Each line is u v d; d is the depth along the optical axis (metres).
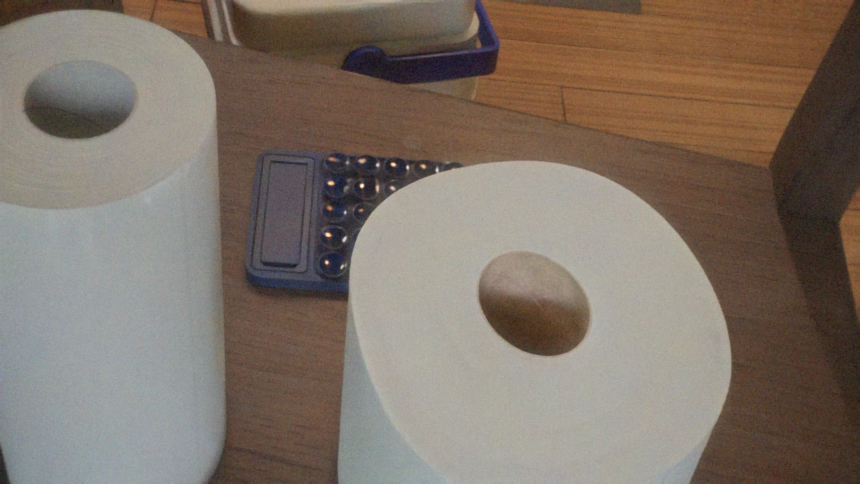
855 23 0.517
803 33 1.520
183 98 0.333
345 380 0.385
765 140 1.358
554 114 1.340
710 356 0.362
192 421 0.386
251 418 0.442
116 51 0.343
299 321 0.477
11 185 0.300
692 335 0.367
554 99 1.360
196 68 0.343
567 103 1.359
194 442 0.394
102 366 0.340
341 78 0.591
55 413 0.353
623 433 0.337
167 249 0.326
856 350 0.508
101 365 0.340
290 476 0.426
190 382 0.372
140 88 0.334
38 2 0.751
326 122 0.566
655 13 1.512
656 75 1.419
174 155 0.316
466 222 0.389
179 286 0.340
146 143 0.318
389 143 0.562
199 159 0.322
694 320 0.372
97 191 0.303
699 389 0.352
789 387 0.488
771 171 0.584
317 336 0.473
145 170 0.311
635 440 0.336
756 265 0.536
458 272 0.373
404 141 0.564
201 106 0.332
